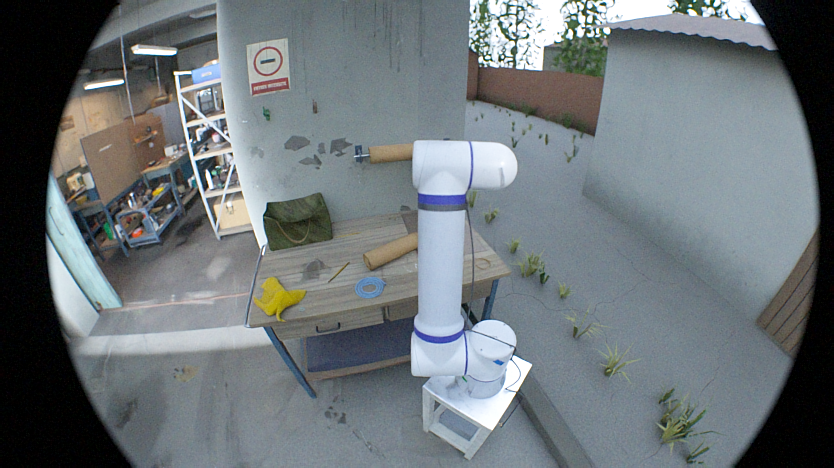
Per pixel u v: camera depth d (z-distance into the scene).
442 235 0.717
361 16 1.113
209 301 1.923
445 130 1.606
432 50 1.329
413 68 1.352
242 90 1.085
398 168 1.630
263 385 1.386
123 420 0.786
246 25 0.922
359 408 1.364
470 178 0.697
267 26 0.970
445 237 0.719
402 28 1.214
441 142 0.701
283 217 1.434
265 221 1.259
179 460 0.772
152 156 2.879
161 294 1.864
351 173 1.543
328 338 1.486
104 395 0.843
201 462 0.823
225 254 2.521
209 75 1.959
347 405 1.372
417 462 1.101
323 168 1.467
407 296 1.139
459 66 1.424
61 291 0.951
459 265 0.760
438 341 0.768
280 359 1.584
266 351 1.618
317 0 0.992
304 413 1.281
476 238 1.528
